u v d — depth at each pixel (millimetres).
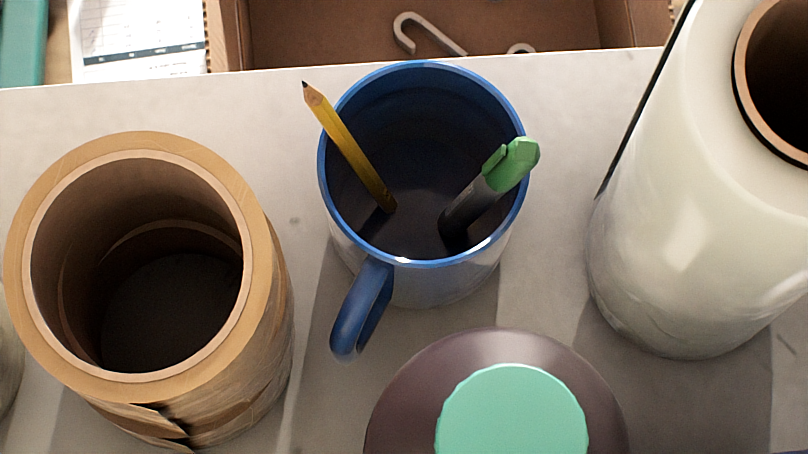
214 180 553
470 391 454
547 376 455
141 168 568
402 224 692
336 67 716
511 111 610
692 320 596
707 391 681
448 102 650
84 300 635
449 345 510
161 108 710
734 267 511
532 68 716
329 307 689
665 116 480
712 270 524
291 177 703
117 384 535
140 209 626
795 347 686
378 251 597
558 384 455
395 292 653
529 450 450
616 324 670
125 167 564
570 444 451
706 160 453
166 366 682
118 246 646
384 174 697
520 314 689
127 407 546
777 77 535
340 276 692
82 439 673
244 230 548
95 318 670
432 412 488
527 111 711
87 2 1349
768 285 523
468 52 1333
